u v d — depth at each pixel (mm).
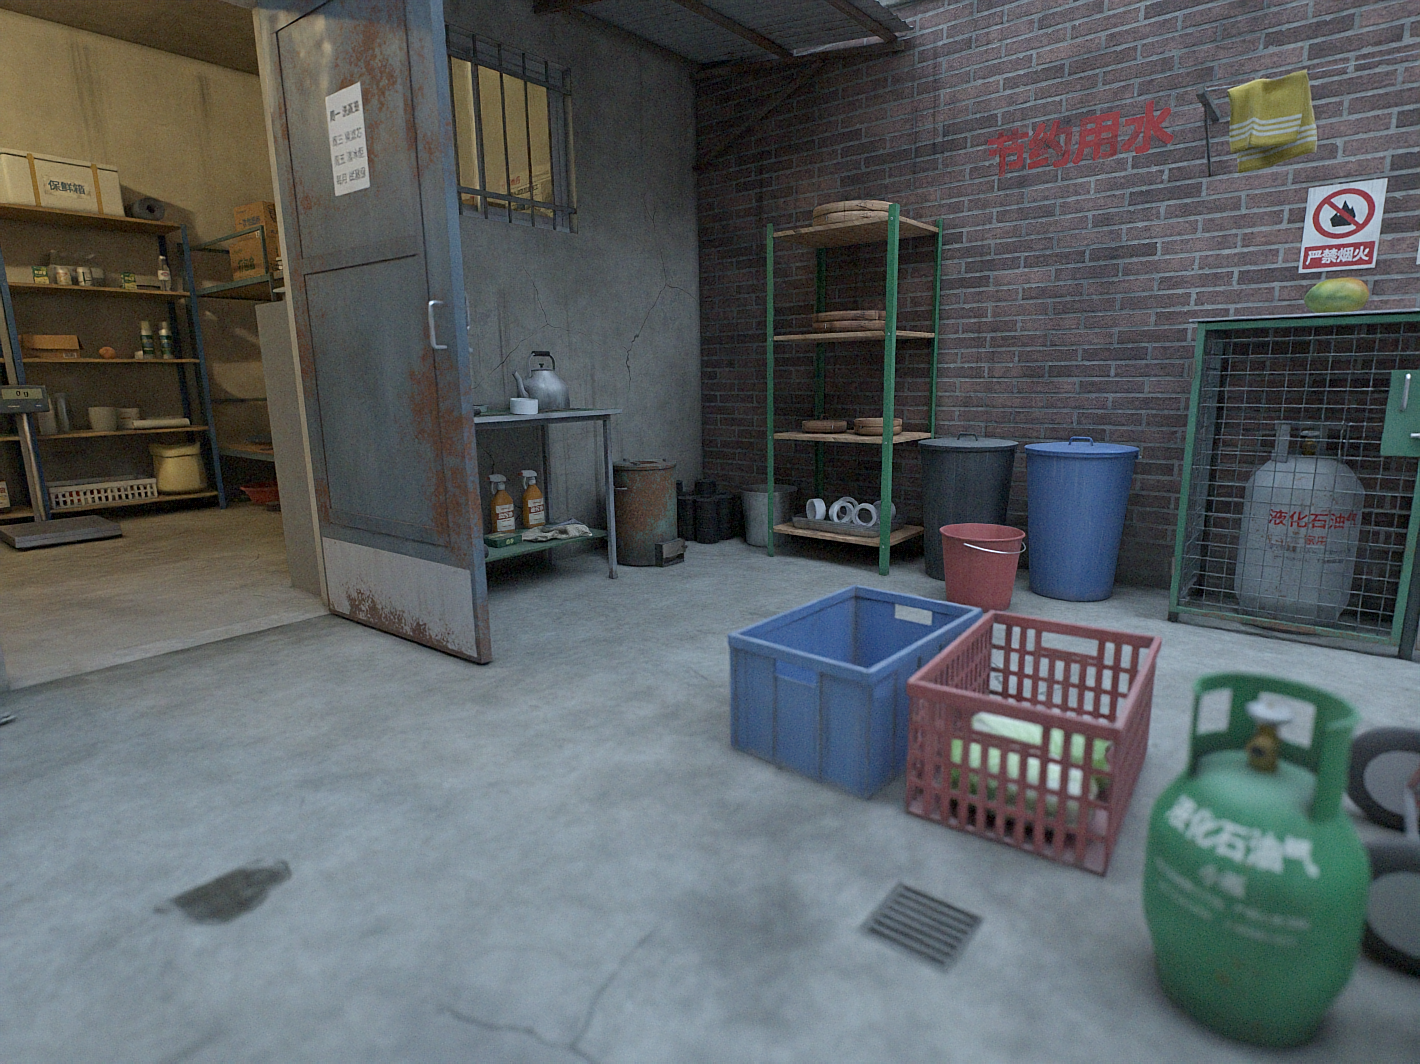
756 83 3842
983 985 1104
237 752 1829
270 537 4326
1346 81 2487
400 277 2260
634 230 3858
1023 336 3237
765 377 4091
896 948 1180
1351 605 2693
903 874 1350
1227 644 2445
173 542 4229
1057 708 1847
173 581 3403
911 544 3713
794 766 1697
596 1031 1036
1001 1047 1003
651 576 3371
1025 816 1395
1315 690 1026
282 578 3428
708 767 1727
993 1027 1034
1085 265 3047
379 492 2528
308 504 3066
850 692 1568
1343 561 2437
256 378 5781
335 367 2565
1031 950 1170
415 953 1182
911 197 3442
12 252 4675
